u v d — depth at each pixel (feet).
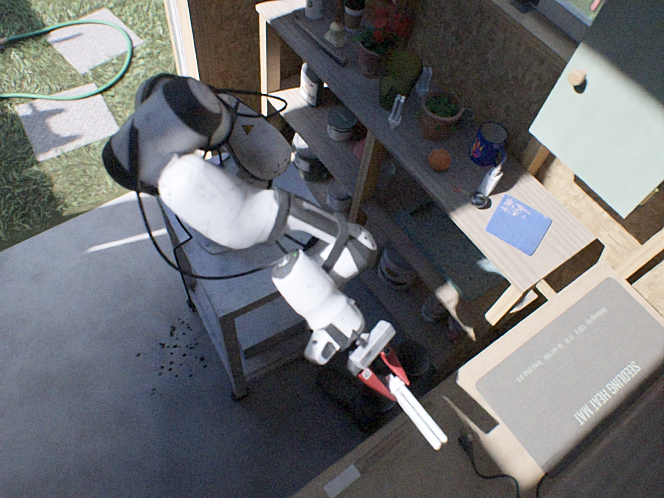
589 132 3.499
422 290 7.180
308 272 3.066
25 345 6.721
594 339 4.350
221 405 6.592
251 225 2.844
